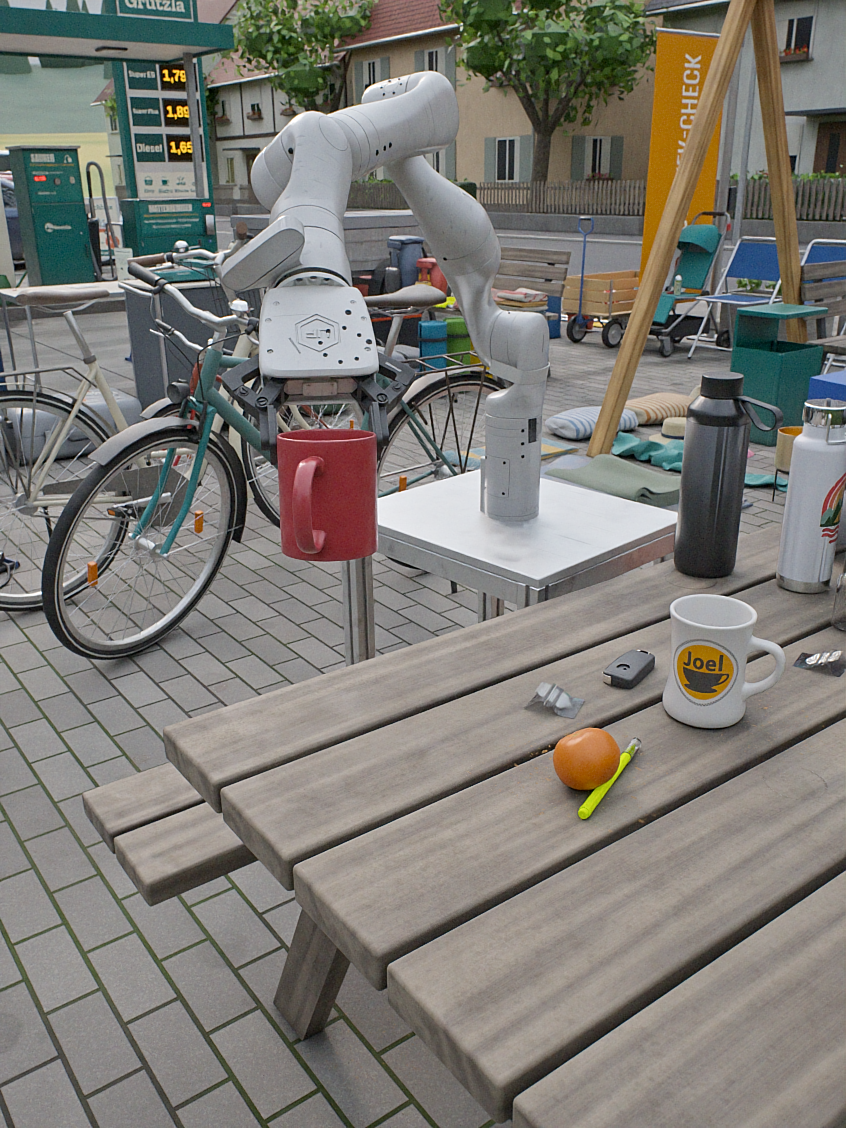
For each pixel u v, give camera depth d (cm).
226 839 136.1
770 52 457.6
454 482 182.7
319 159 92.1
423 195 129.2
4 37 944.2
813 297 525.0
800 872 82.7
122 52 1063.8
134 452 251.2
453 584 324.7
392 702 110.5
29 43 986.6
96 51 1031.1
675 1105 62.1
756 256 717.9
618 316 788.2
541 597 139.9
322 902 80.7
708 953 75.3
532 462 158.8
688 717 104.2
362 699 111.2
